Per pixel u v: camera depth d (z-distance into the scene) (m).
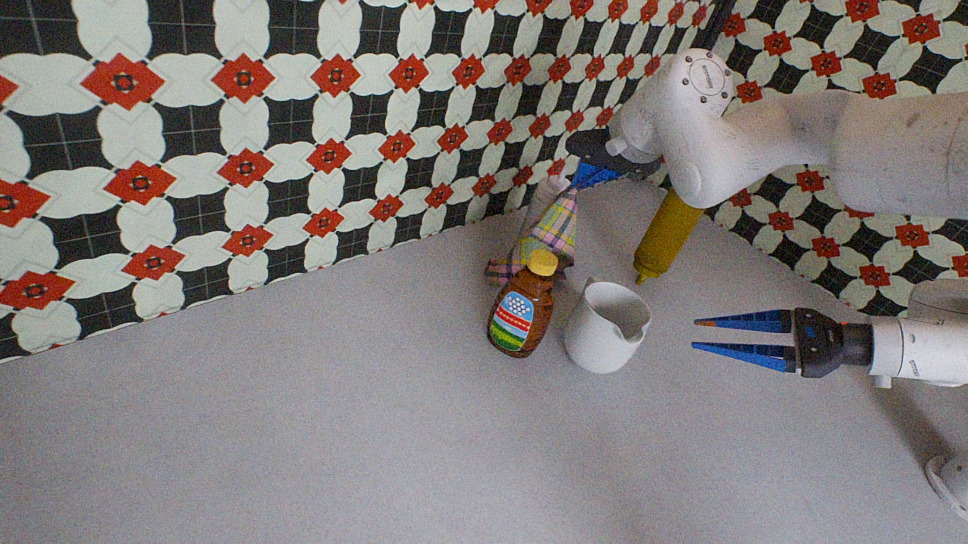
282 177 0.674
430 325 0.791
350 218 0.803
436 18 0.687
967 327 0.604
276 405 0.621
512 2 0.761
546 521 0.597
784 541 0.660
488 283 0.904
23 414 0.537
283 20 0.556
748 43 1.183
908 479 0.806
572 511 0.615
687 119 0.499
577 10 0.869
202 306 0.705
